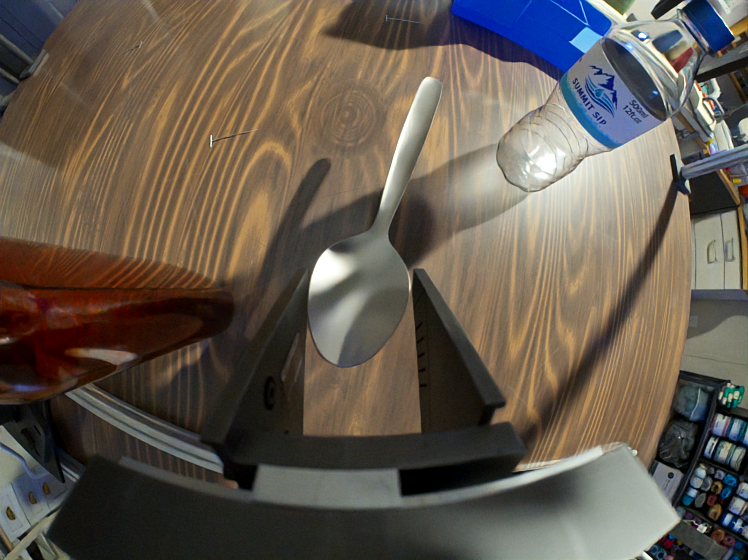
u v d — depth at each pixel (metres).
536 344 0.215
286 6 0.191
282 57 0.191
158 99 0.174
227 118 0.184
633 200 0.242
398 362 0.199
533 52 0.228
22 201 0.140
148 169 0.174
